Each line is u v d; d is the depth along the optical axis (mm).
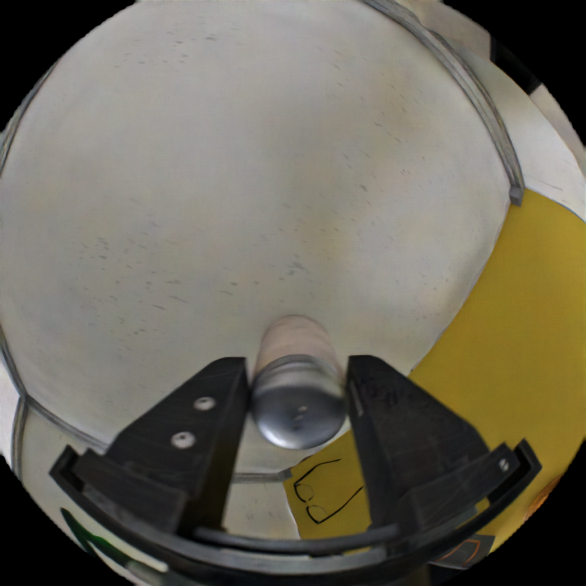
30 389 156
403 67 107
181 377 225
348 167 163
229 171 140
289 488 442
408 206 195
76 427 243
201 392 72
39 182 71
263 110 125
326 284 212
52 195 89
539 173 115
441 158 166
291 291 202
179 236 155
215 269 175
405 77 116
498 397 181
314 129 141
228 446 60
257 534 277
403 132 149
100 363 184
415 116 139
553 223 126
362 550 170
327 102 130
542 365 125
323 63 104
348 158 159
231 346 218
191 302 186
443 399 269
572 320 81
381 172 172
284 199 161
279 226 173
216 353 220
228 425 63
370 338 265
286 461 447
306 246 188
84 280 141
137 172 121
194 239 160
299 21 69
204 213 155
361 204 178
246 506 356
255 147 136
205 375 83
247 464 405
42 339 142
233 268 178
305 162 151
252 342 222
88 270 140
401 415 56
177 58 74
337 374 87
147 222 141
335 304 223
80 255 132
